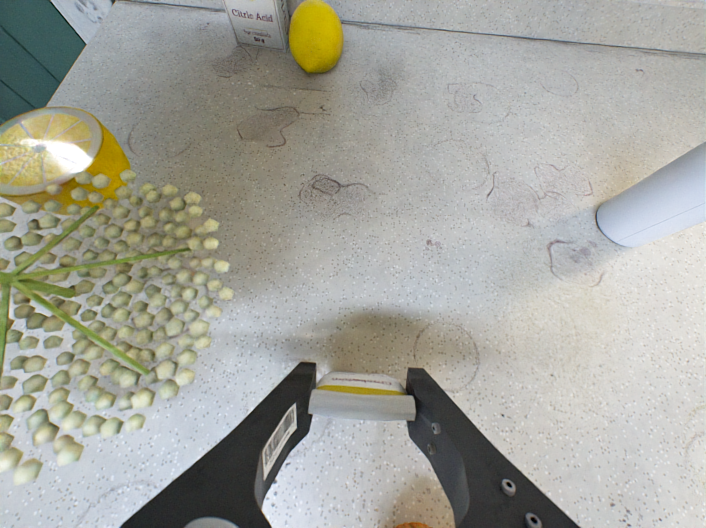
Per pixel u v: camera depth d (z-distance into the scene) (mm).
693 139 301
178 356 97
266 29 299
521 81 322
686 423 196
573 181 271
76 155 134
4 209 112
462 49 338
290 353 200
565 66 336
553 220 253
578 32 341
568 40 350
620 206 230
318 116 286
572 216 256
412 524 163
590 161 282
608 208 242
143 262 219
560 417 194
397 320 213
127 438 176
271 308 211
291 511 167
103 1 335
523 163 276
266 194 248
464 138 285
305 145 271
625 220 227
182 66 302
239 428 104
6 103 512
